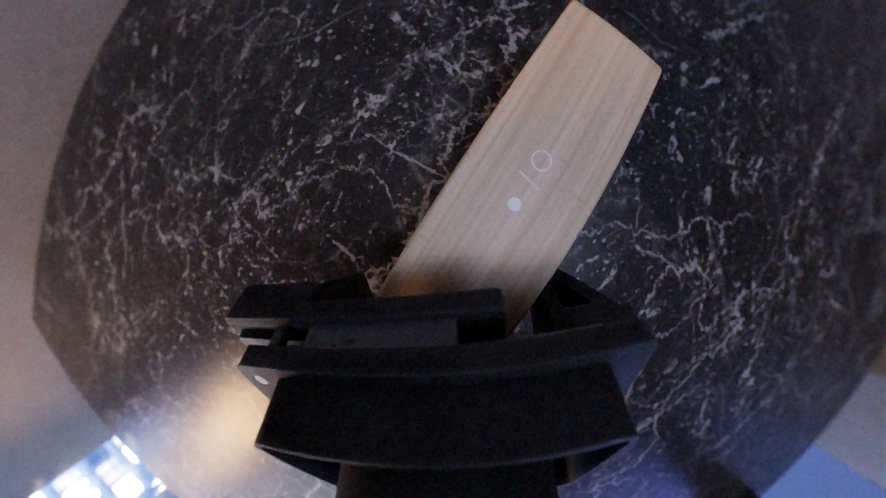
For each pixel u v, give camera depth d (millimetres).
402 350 58
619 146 91
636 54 84
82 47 146
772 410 202
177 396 206
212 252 179
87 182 171
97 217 177
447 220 97
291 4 148
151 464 238
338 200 171
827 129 144
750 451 213
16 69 99
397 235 174
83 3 120
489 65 156
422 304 69
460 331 70
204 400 203
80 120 159
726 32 139
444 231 97
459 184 95
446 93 160
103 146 164
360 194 171
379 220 173
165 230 177
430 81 159
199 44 151
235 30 151
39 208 191
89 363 211
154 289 186
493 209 96
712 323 181
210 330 189
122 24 143
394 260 176
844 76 130
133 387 210
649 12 142
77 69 155
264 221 174
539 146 92
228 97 160
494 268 99
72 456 459
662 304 178
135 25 144
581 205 95
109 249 182
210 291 184
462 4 149
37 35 100
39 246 186
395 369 54
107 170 169
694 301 178
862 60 122
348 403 51
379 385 55
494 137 92
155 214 175
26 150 146
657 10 141
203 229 176
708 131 156
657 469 210
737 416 200
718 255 171
